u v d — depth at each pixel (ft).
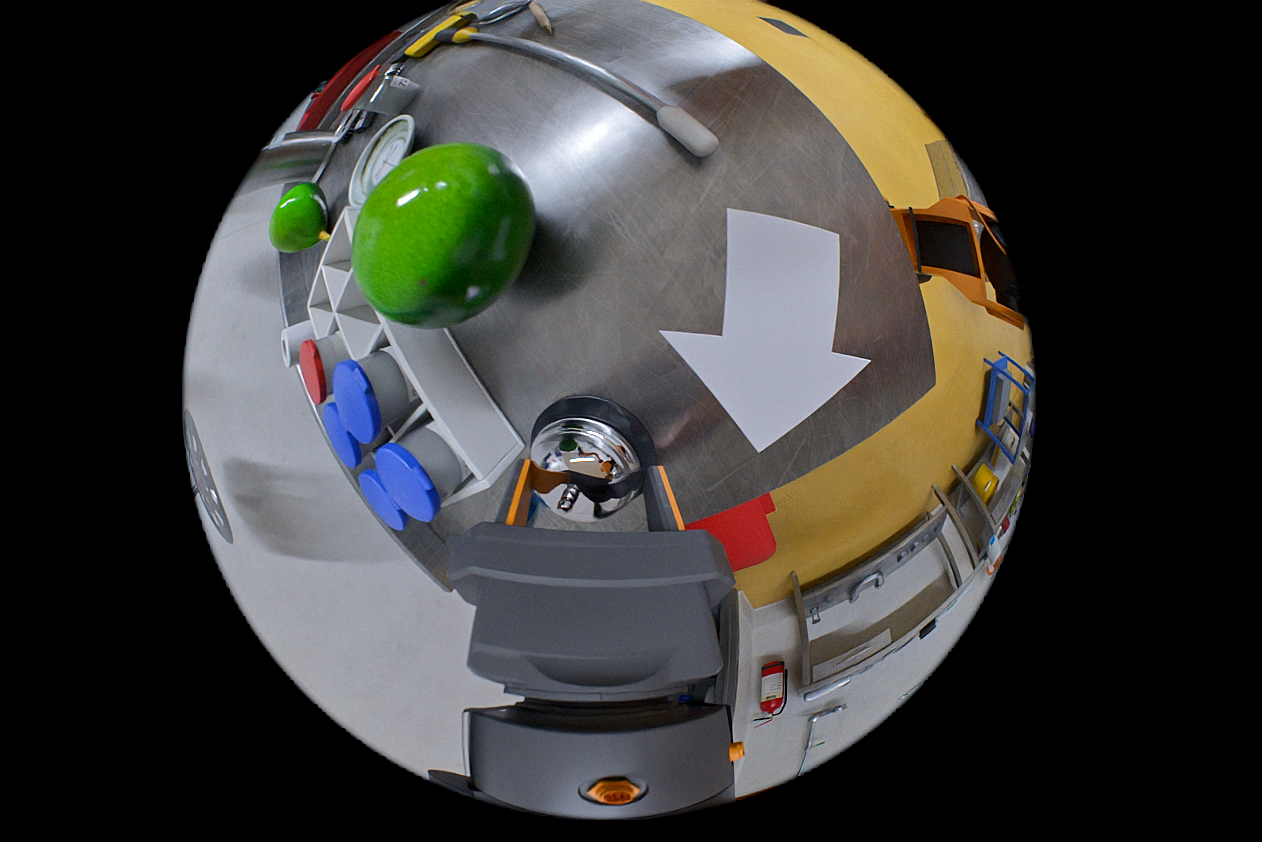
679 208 0.416
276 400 0.623
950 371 2.217
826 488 3.585
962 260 0.359
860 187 0.286
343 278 0.512
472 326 0.584
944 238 0.434
